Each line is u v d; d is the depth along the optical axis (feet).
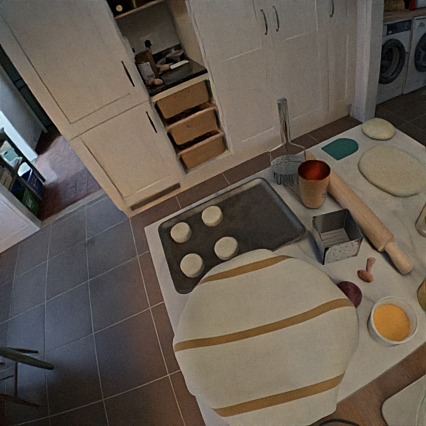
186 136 6.243
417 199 1.937
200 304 1.415
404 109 7.291
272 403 1.017
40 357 5.080
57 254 7.137
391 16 5.485
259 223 2.225
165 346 4.693
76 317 5.582
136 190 6.607
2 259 7.784
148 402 4.062
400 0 5.549
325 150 2.582
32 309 6.048
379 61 5.943
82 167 10.052
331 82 6.508
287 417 0.965
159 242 2.387
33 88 4.092
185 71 5.394
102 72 4.472
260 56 5.383
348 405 1.229
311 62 5.923
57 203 8.893
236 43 5.029
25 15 3.247
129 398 4.168
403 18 5.593
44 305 6.038
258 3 4.545
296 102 6.603
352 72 6.503
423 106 7.171
